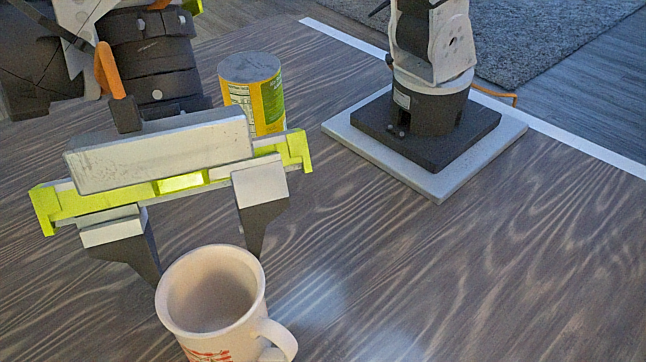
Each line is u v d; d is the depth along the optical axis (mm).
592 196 493
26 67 226
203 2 3246
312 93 661
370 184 516
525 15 2908
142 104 272
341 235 461
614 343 370
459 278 420
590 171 522
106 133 224
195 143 224
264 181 311
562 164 533
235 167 305
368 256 441
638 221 465
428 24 445
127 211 298
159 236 466
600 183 507
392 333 381
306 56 744
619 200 488
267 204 318
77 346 380
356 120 566
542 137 571
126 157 215
